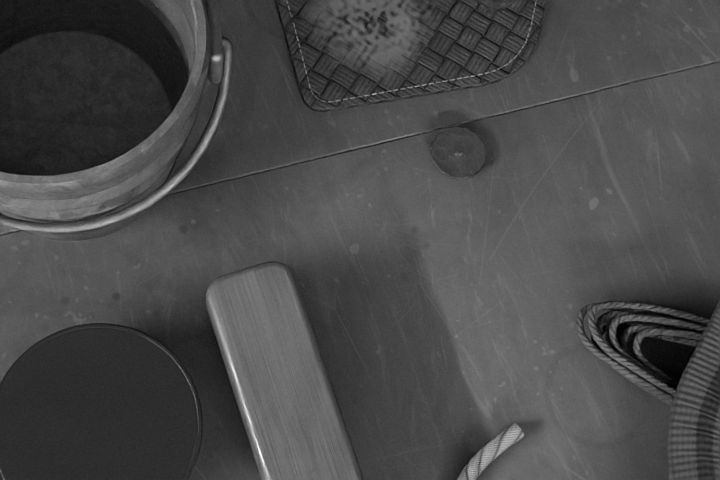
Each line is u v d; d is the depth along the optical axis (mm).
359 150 675
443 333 649
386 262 657
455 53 697
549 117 698
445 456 629
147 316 630
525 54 703
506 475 630
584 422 645
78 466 574
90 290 630
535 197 681
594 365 655
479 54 699
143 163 537
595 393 650
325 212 661
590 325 638
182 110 522
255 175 662
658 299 672
